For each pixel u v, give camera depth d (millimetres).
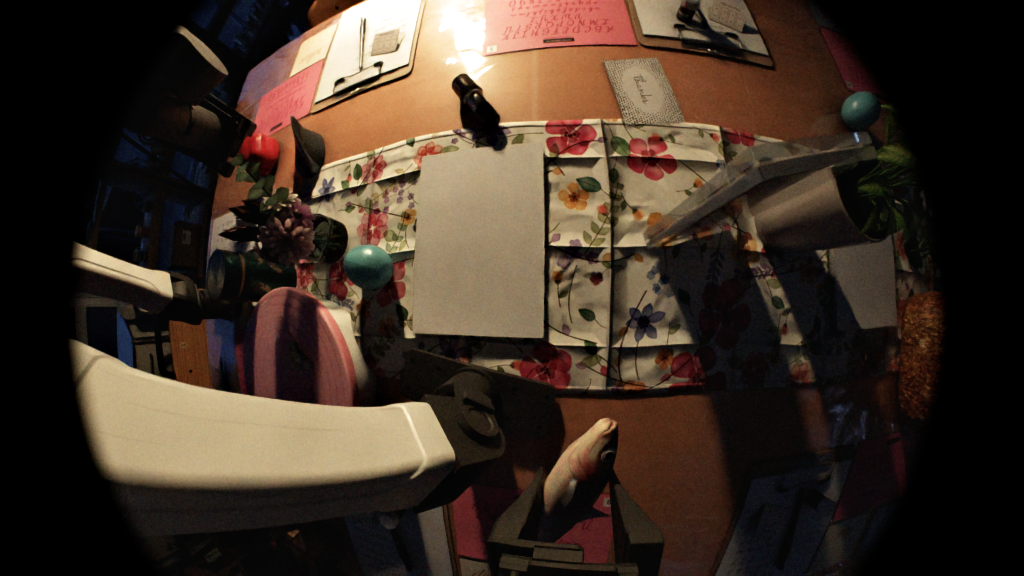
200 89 127
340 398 266
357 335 336
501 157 286
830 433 216
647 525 115
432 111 309
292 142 365
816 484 214
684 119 249
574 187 278
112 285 158
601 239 275
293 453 81
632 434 275
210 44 968
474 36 294
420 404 161
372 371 332
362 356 315
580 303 281
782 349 234
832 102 192
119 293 172
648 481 271
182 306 274
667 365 264
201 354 546
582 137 273
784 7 188
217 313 353
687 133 248
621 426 277
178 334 482
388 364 327
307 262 353
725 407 252
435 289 305
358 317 335
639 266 268
